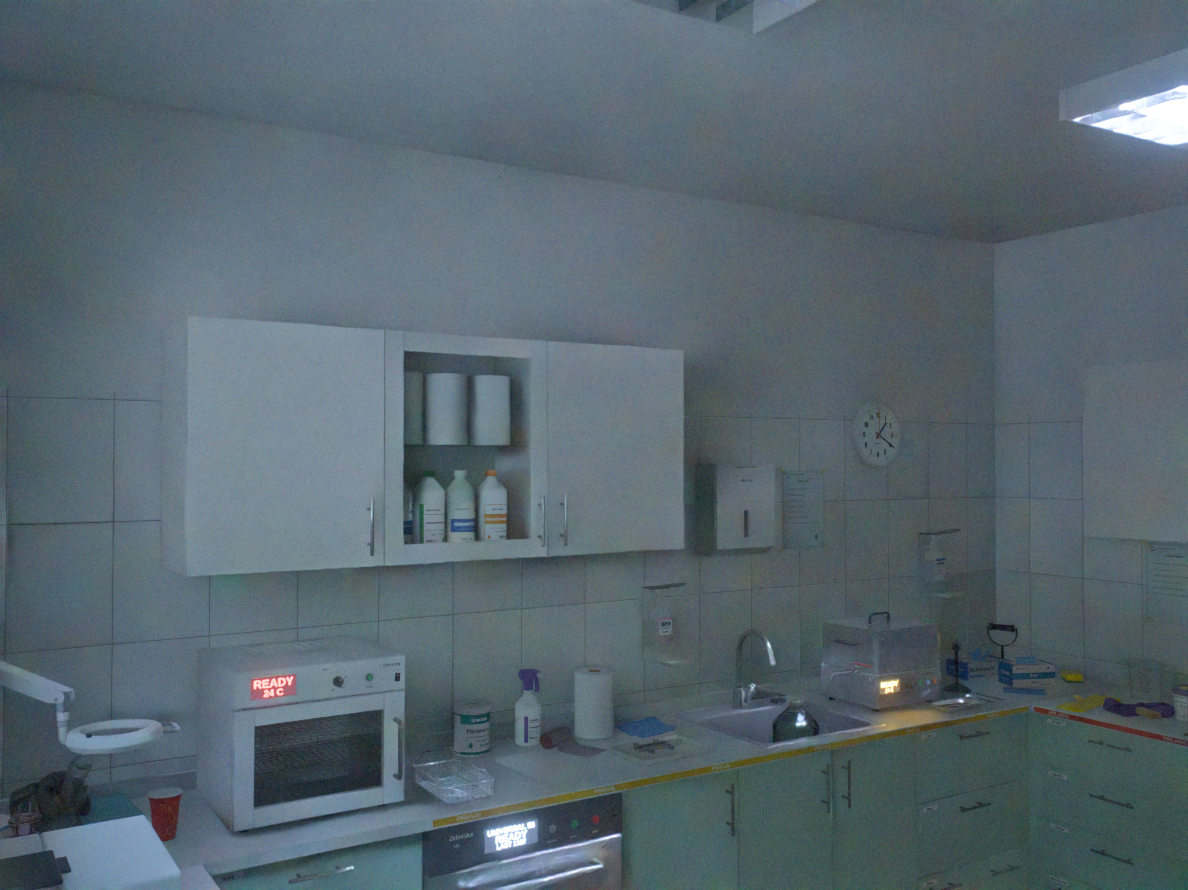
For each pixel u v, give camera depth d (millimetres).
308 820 2705
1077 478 4501
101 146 2889
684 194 3933
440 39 2500
